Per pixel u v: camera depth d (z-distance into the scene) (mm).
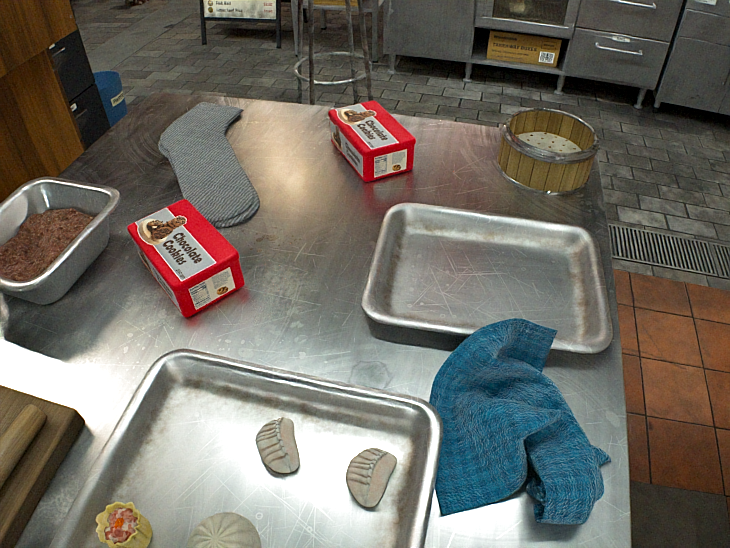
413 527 362
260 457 421
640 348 1504
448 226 617
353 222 634
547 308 533
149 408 441
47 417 418
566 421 396
